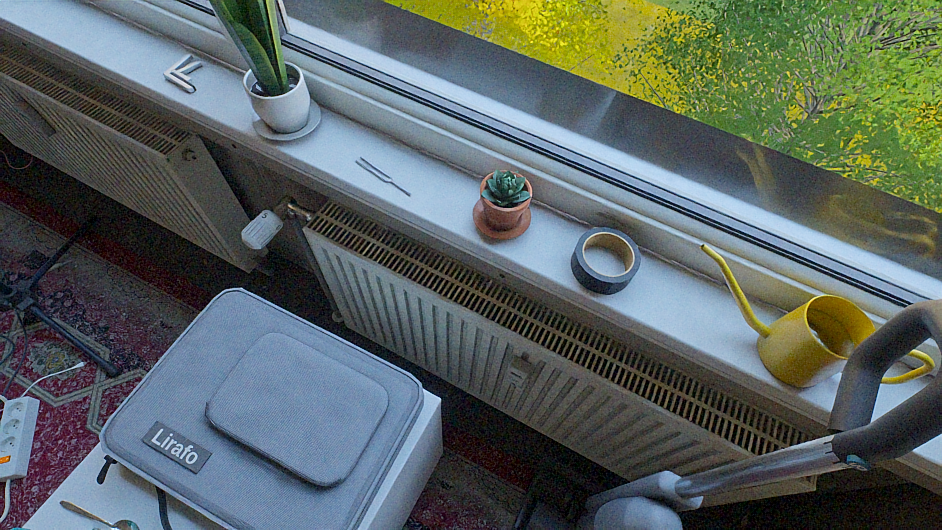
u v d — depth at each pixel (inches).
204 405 27.93
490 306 34.82
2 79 44.78
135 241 62.89
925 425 13.79
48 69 44.66
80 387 52.98
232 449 26.93
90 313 57.36
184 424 27.30
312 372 28.71
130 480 27.69
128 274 60.22
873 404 17.02
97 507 26.92
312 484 26.16
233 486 25.99
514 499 49.71
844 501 38.33
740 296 25.79
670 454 36.98
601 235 29.73
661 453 38.27
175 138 41.29
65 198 65.68
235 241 52.39
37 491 47.70
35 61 45.10
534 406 44.64
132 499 27.21
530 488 49.25
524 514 48.87
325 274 43.35
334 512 25.59
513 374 36.68
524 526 47.42
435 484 50.01
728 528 49.61
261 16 26.84
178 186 44.77
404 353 51.17
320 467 26.18
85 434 50.59
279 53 29.50
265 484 26.12
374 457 27.10
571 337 33.93
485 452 51.88
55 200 65.43
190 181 43.43
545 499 49.68
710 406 33.22
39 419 51.08
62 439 50.22
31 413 50.52
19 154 69.07
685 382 32.73
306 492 25.97
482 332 36.73
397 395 28.97
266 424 27.13
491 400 49.46
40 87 43.59
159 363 29.23
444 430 52.80
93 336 55.96
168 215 54.13
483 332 35.91
